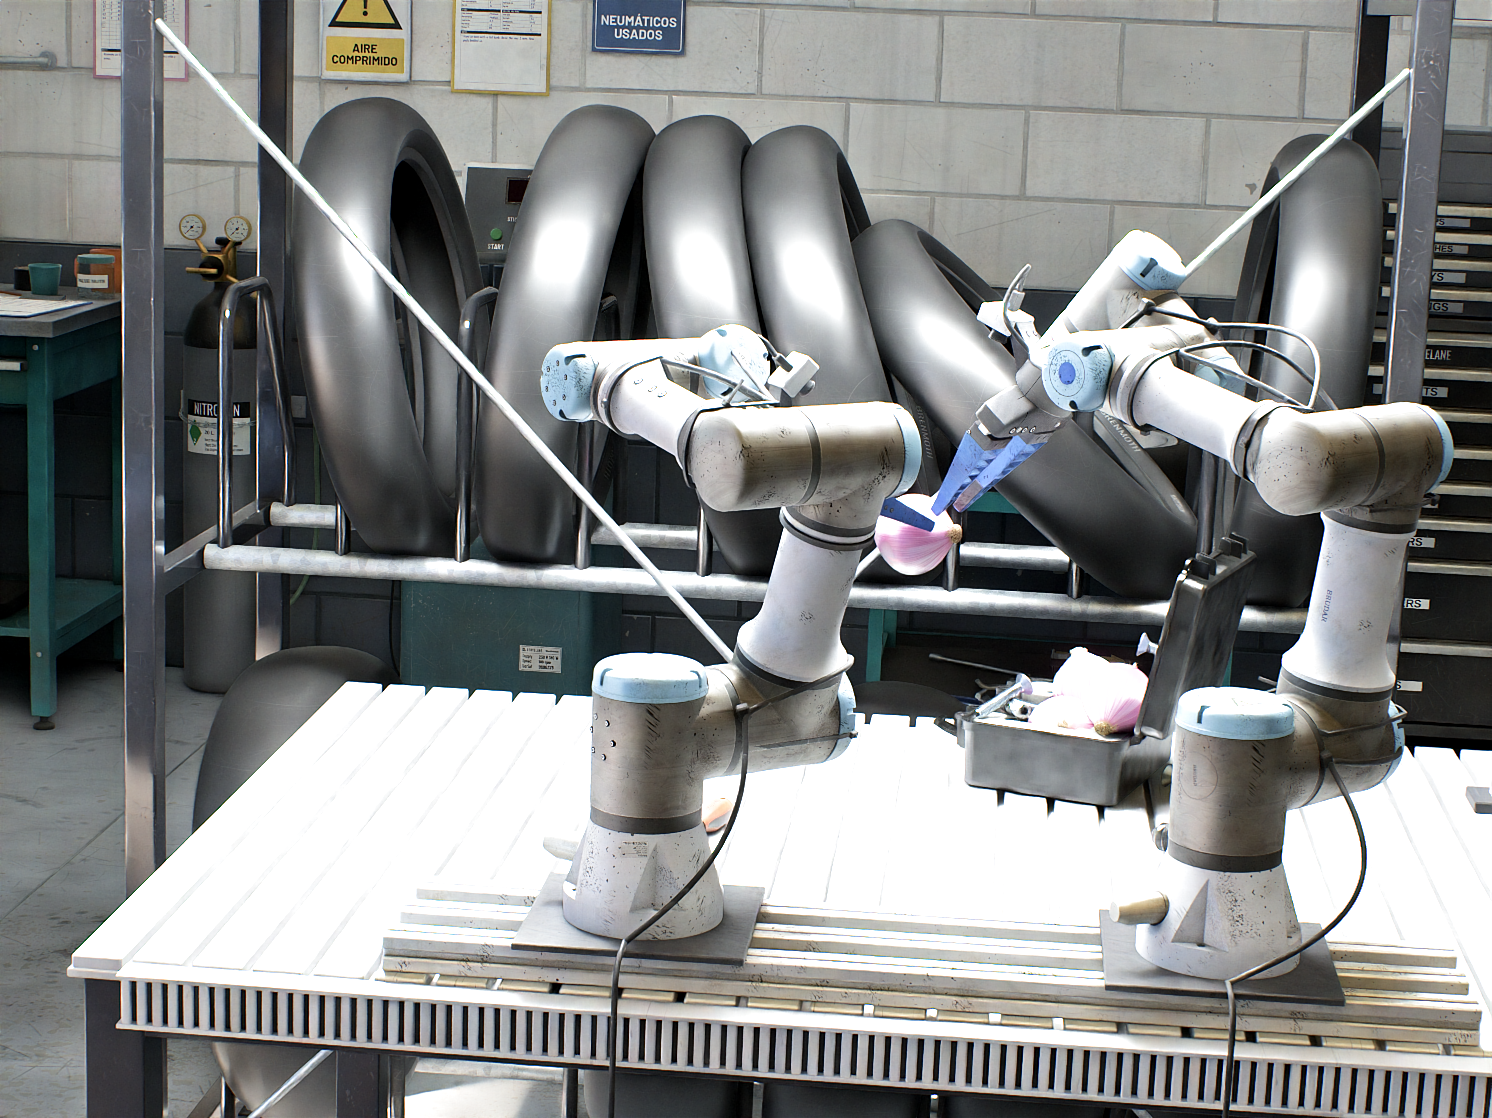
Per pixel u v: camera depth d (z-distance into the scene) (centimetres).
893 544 245.1
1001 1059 207.8
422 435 369.5
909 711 346.2
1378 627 215.7
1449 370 555.6
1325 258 312.8
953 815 267.6
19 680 638.1
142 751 327.9
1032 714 275.5
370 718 290.4
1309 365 310.6
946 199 615.8
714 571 637.8
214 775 342.0
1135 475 357.5
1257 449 207.9
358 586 647.8
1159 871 215.3
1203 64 604.1
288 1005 212.6
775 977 213.0
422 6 620.1
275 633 382.1
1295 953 205.2
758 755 218.9
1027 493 317.4
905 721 297.6
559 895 224.1
